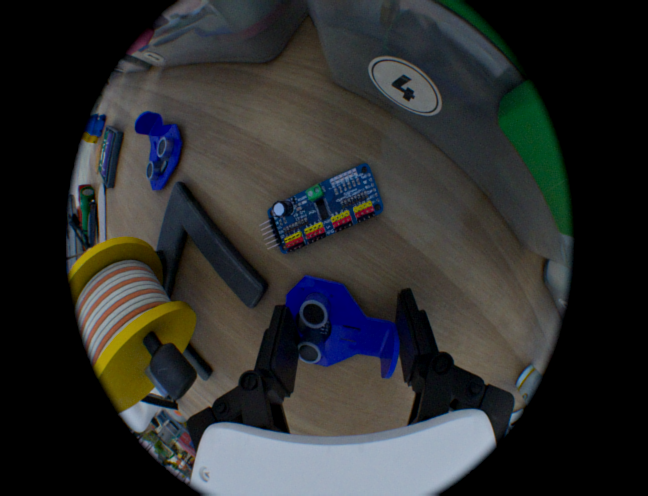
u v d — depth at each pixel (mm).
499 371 101
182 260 137
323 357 117
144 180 138
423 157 95
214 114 113
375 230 107
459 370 54
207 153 118
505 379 100
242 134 112
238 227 121
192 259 134
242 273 113
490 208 90
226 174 118
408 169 98
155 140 119
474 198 92
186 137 120
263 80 103
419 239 103
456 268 101
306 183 110
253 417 54
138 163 138
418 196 100
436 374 54
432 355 66
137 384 56
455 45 71
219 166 118
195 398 184
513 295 92
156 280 92
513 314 93
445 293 104
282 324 94
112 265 57
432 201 98
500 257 92
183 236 124
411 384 71
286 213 100
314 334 116
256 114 108
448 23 57
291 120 105
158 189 126
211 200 123
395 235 105
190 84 113
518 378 95
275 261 120
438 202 98
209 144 117
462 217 96
